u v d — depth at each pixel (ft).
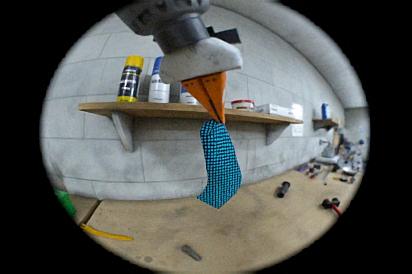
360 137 6.314
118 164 1.188
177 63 0.400
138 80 0.965
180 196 1.483
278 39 2.375
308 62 3.208
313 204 0.944
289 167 2.438
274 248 0.487
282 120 1.350
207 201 0.751
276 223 0.821
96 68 0.990
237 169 0.805
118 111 0.790
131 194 1.236
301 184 1.597
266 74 2.034
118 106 0.709
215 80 0.451
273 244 0.539
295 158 2.531
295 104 2.454
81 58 0.845
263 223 0.868
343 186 1.029
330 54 2.179
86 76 0.945
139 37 1.154
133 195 1.245
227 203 1.344
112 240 0.469
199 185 1.582
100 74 1.030
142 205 1.163
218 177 0.762
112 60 1.067
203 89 0.535
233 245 0.621
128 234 0.621
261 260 0.389
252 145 1.905
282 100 2.223
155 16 0.179
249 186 1.821
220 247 0.609
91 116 1.040
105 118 1.117
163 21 0.218
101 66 1.017
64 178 0.826
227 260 0.451
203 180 1.602
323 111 2.636
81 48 0.794
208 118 1.458
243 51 1.818
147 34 0.290
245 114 1.106
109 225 0.647
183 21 0.232
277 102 2.149
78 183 0.931
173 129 1.433
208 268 0.373
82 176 0.972
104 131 1.118
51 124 0.749
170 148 1.426
